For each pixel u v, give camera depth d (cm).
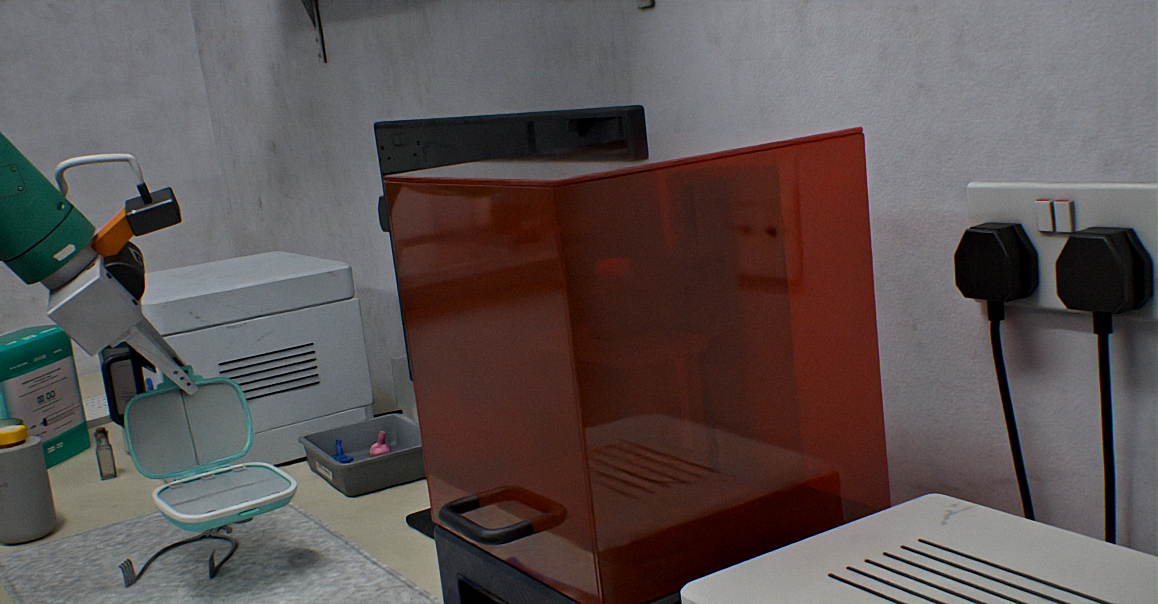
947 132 92.4
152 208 114.3
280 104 208.2
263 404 158.1
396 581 117.9
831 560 70.7
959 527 73.3
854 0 97.5
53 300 112.2
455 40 152.9
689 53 115.5
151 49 234.8
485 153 120.3
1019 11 85.6
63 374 176.7
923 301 97.5
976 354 94.2
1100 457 87.2
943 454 99.0
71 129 229.2
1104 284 80.1
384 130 138.9
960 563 68.6
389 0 166.1
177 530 140.1
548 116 109.4
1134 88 79.9
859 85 98.7
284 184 214.5
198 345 153.2
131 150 234.7
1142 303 80.6
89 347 112.5
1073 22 82.5
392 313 186.2
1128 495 86.0
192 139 240.1
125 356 158.4
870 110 98.2
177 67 237.4
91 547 138.2
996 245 86.3
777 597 66.8
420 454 147.3
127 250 117.6
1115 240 79.7
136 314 112.7
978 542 71.0
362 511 139.7
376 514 138.1
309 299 159.8
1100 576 65.5
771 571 70.1
